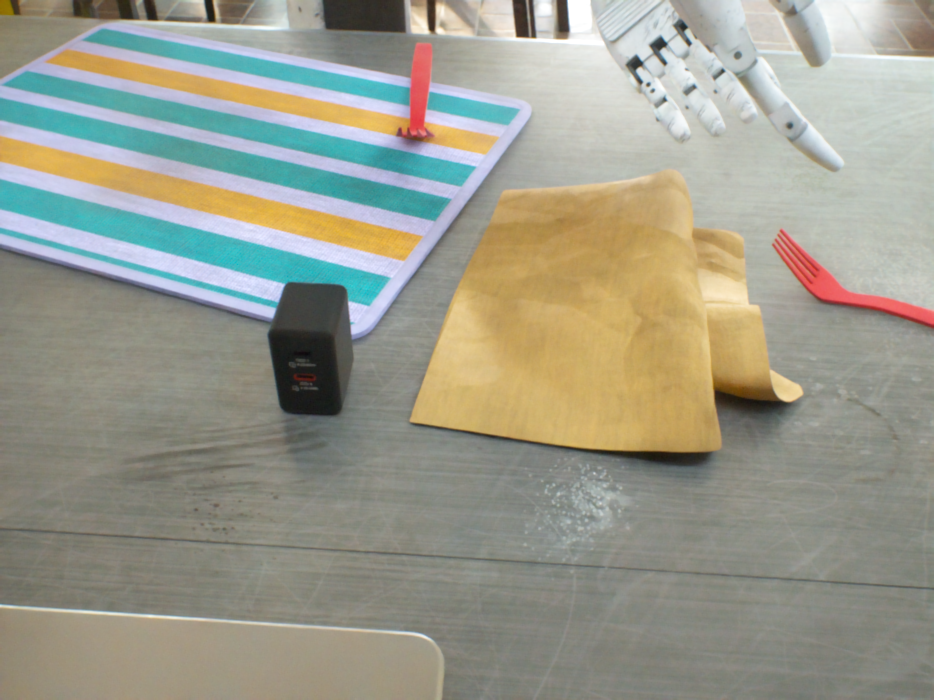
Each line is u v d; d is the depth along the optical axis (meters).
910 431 0.463
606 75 0.766
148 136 0.662
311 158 0.643
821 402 0.477
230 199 0.601
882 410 0.474
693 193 0.629
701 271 0.554
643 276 0.492
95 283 0.539
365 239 0.570
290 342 0.430
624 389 0.453
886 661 0.367
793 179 0.646
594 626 0.375
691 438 0.433
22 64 0.757
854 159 0.669
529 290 0.525
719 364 0.465
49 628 0.363
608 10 0.644
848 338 0.517
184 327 0.511
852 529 0.416
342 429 0.455
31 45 0.785
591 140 0.682
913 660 0.367
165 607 0.378
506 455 0.444
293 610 0.378
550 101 0.728
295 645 0.359
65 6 3.205
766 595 0.388
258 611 0.377
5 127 0.667
